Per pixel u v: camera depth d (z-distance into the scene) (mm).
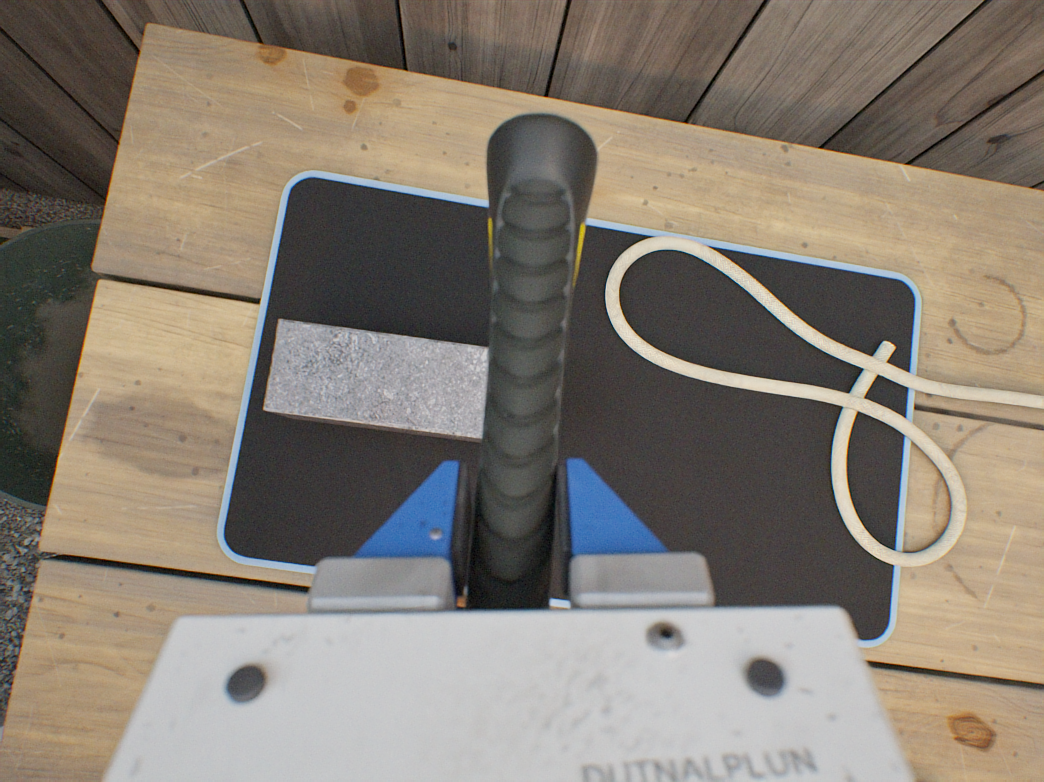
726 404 563
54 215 1320
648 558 136
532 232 165
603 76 656
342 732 104
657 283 569
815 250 589
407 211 556
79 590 509
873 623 555
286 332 458
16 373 1139
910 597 565
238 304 541
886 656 558
